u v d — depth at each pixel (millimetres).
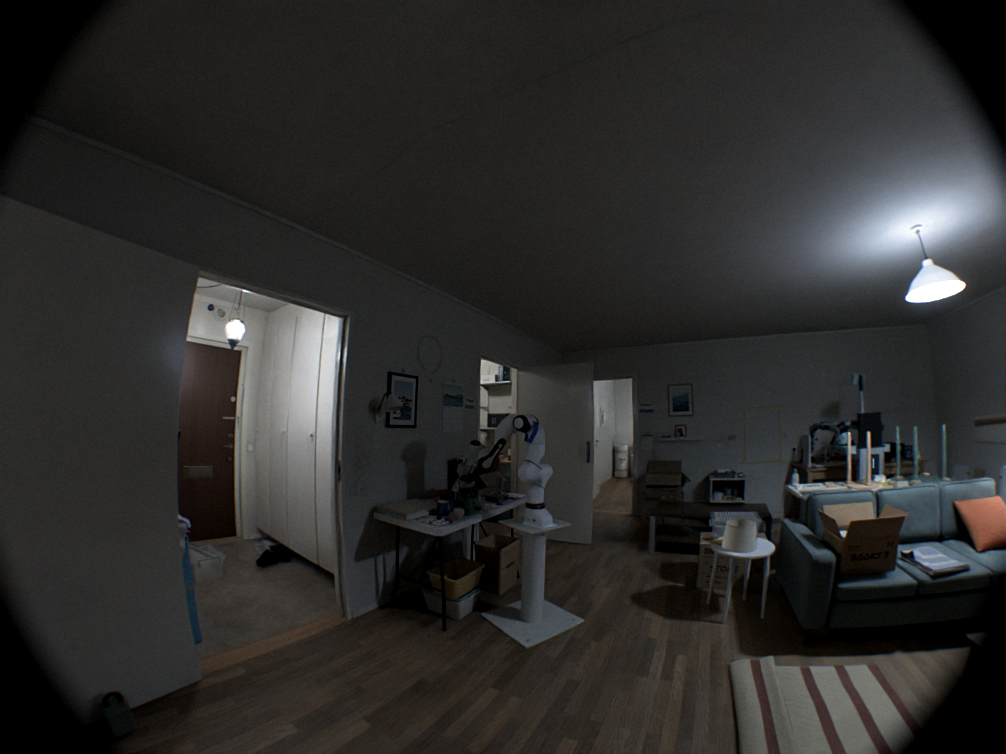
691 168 1345
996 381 1690
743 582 2120
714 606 1967
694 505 3351
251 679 1145
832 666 1037
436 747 965
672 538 3133
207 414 2900
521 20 749
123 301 977
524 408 4168
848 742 604
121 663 726
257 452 3207
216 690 994
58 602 592
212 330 2910
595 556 3224
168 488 1126
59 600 598
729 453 4204
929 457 2694
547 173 1493
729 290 2730
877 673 858
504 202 1740
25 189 612
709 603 2015
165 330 1162
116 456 930
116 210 971
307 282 1922
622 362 5153
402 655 1601
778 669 1164
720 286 2665
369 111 1088
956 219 1074
